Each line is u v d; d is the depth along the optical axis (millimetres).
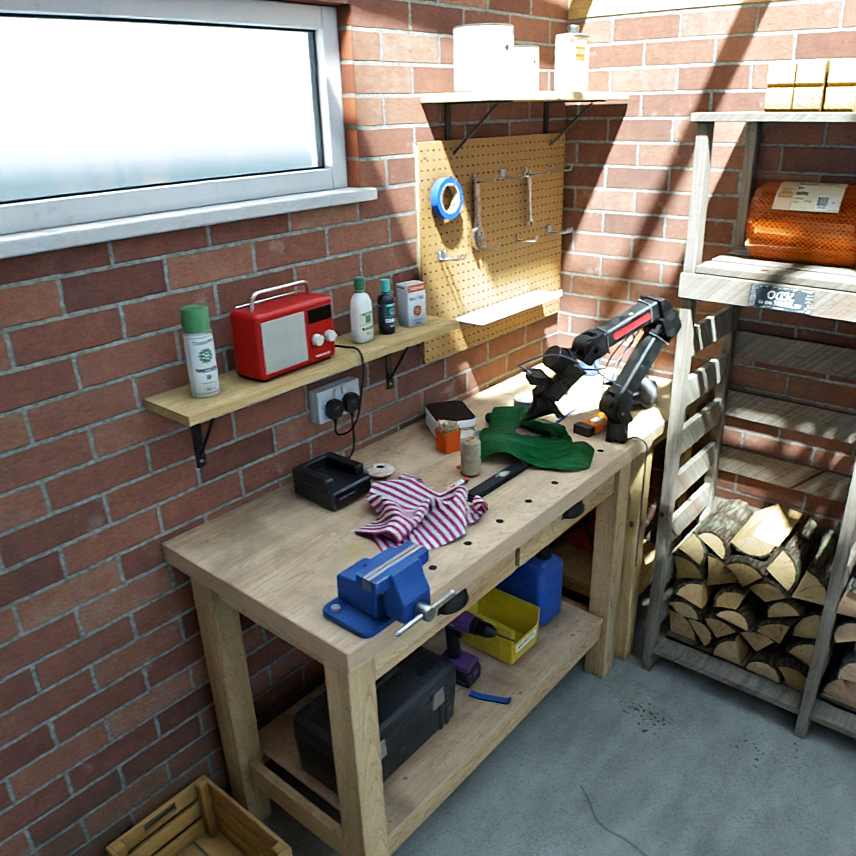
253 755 1915
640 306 1992
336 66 1795
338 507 1783
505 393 2497
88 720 1631
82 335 1427
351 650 1323
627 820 1974
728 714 2311
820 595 2157
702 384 2253
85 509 1515
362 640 1346
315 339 1692
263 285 1730
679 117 2288
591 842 1917
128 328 1497
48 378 1395
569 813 2002
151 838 1810
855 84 1739
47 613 1500
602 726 2287
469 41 1876
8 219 1315
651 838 1920
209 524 1745
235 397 1546
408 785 1810
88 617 1575
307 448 1960
